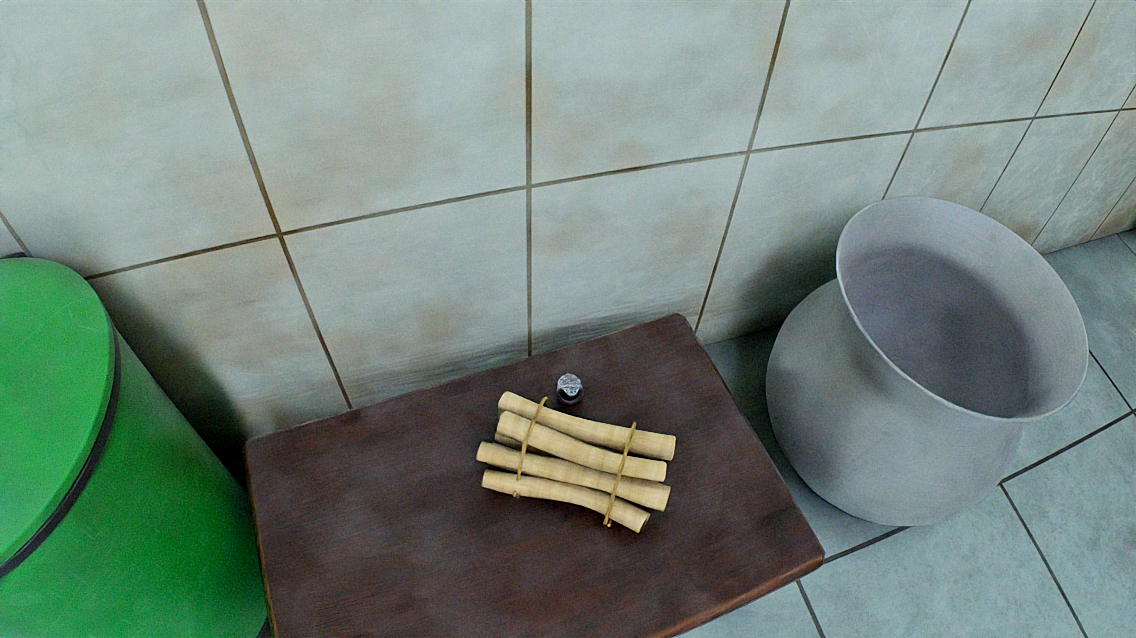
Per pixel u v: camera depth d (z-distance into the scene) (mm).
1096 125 696
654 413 561
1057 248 931
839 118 566
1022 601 590
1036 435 722
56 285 361
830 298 597
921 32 509
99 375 335
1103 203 867
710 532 494
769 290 752
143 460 373
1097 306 863
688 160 557
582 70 459
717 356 794
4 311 333
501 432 491
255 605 534
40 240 418
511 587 464
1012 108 623
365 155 461
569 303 662
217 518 473
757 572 472
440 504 504
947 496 521
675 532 494
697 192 591
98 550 334
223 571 476
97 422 323
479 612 451
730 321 779
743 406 750
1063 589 594
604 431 488
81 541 319
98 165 393
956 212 587
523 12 411
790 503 509
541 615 451
